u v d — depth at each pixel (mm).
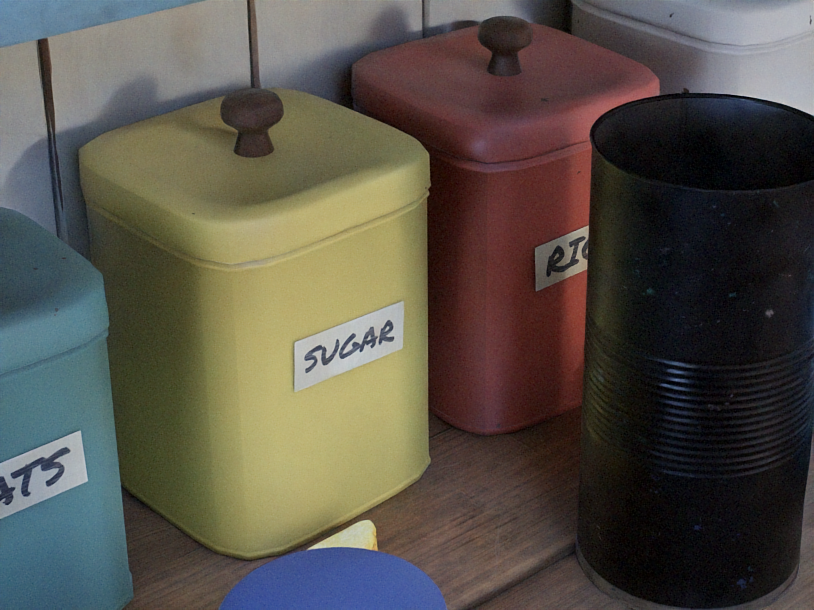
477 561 726
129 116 774
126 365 734
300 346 694
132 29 761
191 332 687
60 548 655
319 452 724
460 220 776
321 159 718
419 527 748
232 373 685
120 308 723
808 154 685
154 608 692
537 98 786
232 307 672
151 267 693
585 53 844
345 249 697
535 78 810
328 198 681
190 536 736
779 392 655
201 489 720
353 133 746
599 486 693
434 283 804
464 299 792
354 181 695
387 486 765
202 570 716
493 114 763
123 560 687
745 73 845
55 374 627
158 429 730
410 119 781
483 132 751
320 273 691
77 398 639
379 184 699
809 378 670
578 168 787
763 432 659
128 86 769
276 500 716
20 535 640
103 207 705
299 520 728
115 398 753
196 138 737
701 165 713
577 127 775
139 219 686
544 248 788
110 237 711
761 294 631
